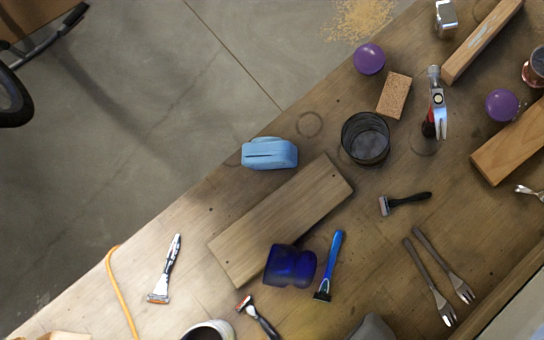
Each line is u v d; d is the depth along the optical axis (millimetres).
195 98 2196
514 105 1213
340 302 1160
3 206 2076
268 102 2196
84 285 1165
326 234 1196
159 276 1170
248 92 2206
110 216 2069
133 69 2224
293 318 1150
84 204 2080
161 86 2207
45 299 1994
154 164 2122
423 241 1191
